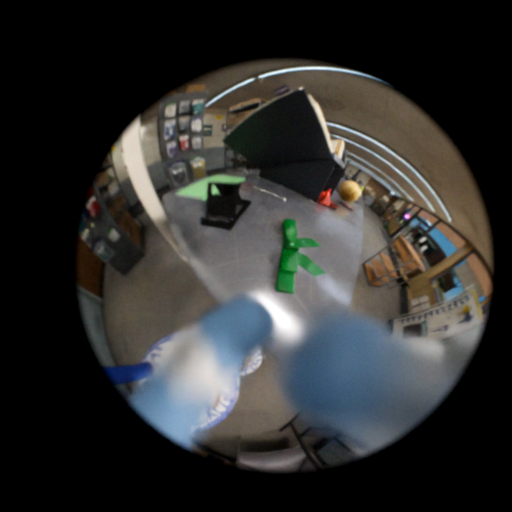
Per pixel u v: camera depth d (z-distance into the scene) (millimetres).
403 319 965
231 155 2250
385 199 5663
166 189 1408
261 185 319
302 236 206
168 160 400
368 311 1292
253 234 177
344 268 191
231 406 105
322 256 191
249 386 555
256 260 152
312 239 209
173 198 189
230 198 152
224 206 159
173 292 785
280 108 63
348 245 240
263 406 440
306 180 288
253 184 312
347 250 227
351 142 1740
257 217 206
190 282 915
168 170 503
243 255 150
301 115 77
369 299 1421
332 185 391
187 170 734
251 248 161
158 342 128
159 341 132
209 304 877
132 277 557
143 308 512
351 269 196
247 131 134
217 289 115
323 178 252
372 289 1563
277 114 81
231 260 141
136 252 629
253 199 246
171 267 902
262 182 341
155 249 905
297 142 166
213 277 121
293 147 188
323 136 124
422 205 1742
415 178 908
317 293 148
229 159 1604
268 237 182
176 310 712
